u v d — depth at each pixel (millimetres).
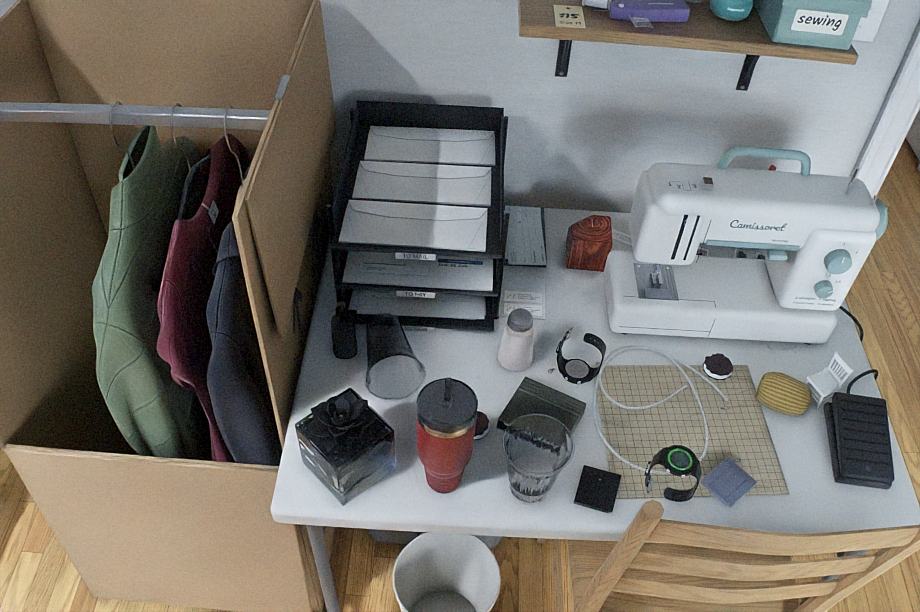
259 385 1279
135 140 1241
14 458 1321
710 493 1148
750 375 1300
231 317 1140
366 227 1241
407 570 1659
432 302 1367
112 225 1167
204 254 1270
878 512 1131
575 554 1402
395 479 1154
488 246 1225
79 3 1275
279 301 1081
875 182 1522
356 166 1351
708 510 1132
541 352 1324
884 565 1042
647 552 1057
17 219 1311
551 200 1621
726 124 1460
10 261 1299
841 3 1083
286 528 1426
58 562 1819
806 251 1202
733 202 1162
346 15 1338
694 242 1210
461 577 1750
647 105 1441
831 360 1250
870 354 2334
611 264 1371
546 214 1562
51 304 1452
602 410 1245
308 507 1119
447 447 1024
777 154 1184
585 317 1380
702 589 1147
